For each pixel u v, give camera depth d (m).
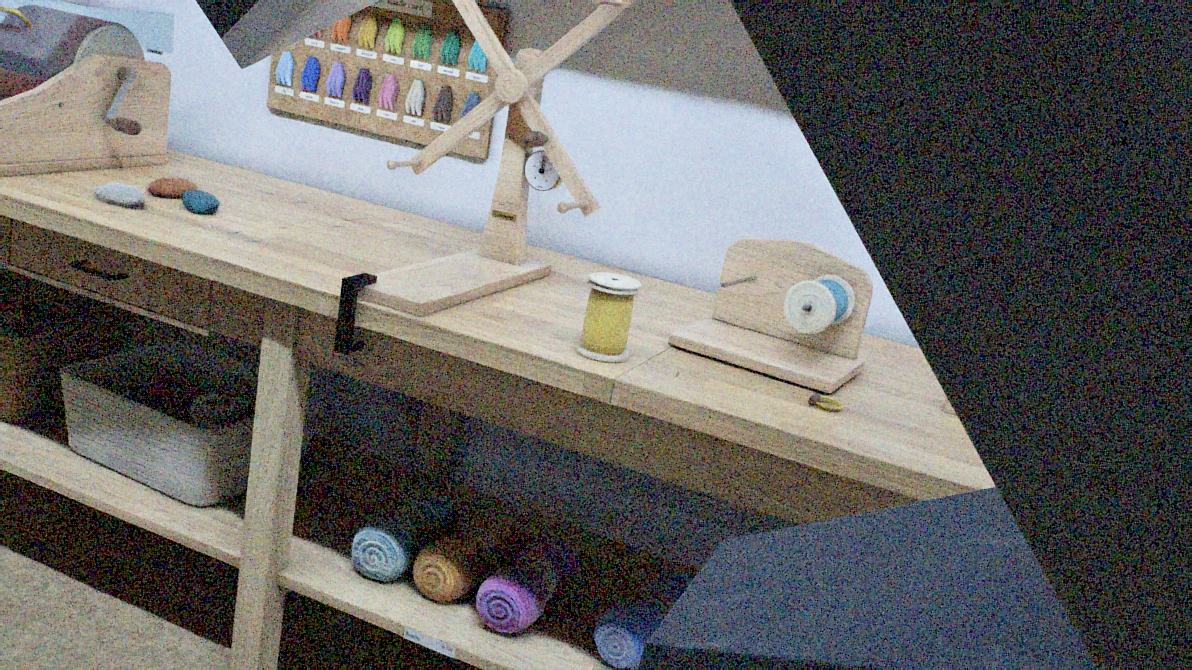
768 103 2.160
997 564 0.100
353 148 2.541
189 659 2.159
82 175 2.312
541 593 1.982
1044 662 0.086
